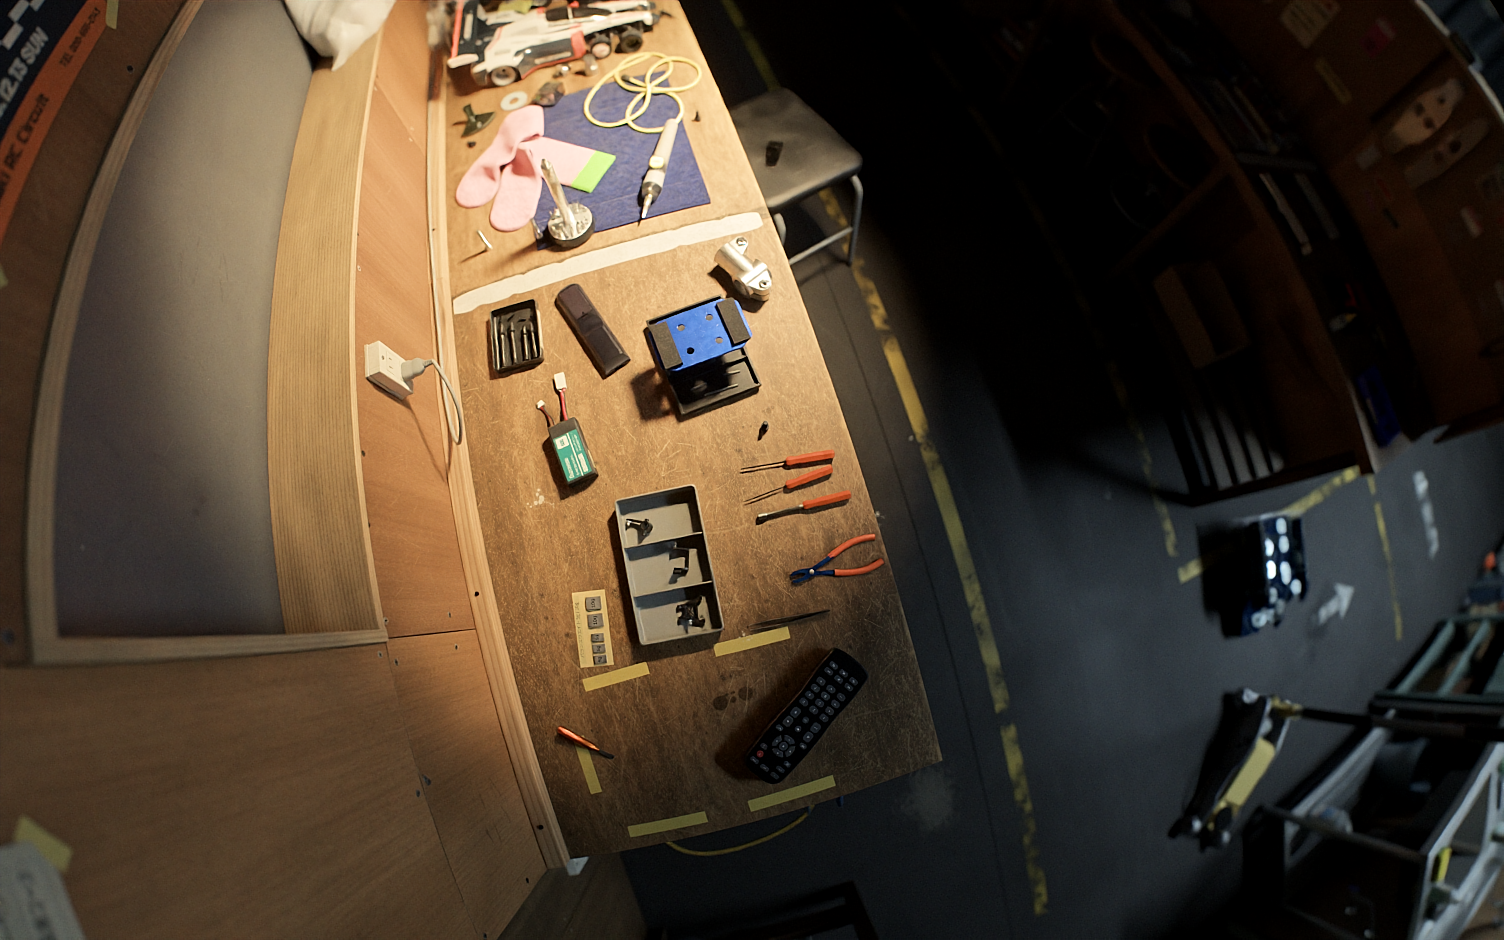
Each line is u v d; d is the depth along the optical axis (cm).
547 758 74.6
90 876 12.4
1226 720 144.1
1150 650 149.6
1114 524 157.1
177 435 40.0
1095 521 157.3
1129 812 139.8
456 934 43.0
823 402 84.2
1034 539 156.4
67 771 13.9
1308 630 148.9
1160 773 141.8
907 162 181.1
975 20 188.3
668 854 140.2
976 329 168.6
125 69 19.7
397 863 40.1
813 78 189.4
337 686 42.1
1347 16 62.9
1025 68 166.4
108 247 30.0
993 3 179.1
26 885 8.2
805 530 80.7
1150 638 150.3
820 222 175.4
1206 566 154.3
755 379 84.1
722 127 94.4
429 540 68.9
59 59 12.7
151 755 20.3
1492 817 54.8
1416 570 151.8
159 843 18.2
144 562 33.1
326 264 59.5
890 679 76.8
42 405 16.7
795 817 142.4
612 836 72.5
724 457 82.6
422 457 72.5
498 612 78.4
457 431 80.5
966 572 154.7
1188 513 157.7
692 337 78.0
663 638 77.6
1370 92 70.1
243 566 46.9
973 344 167.6
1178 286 150.3
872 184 178.8
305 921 26.5
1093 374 166.3
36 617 14.6
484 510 81.2
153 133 33.9
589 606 78.3
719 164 92.6
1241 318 161.4
